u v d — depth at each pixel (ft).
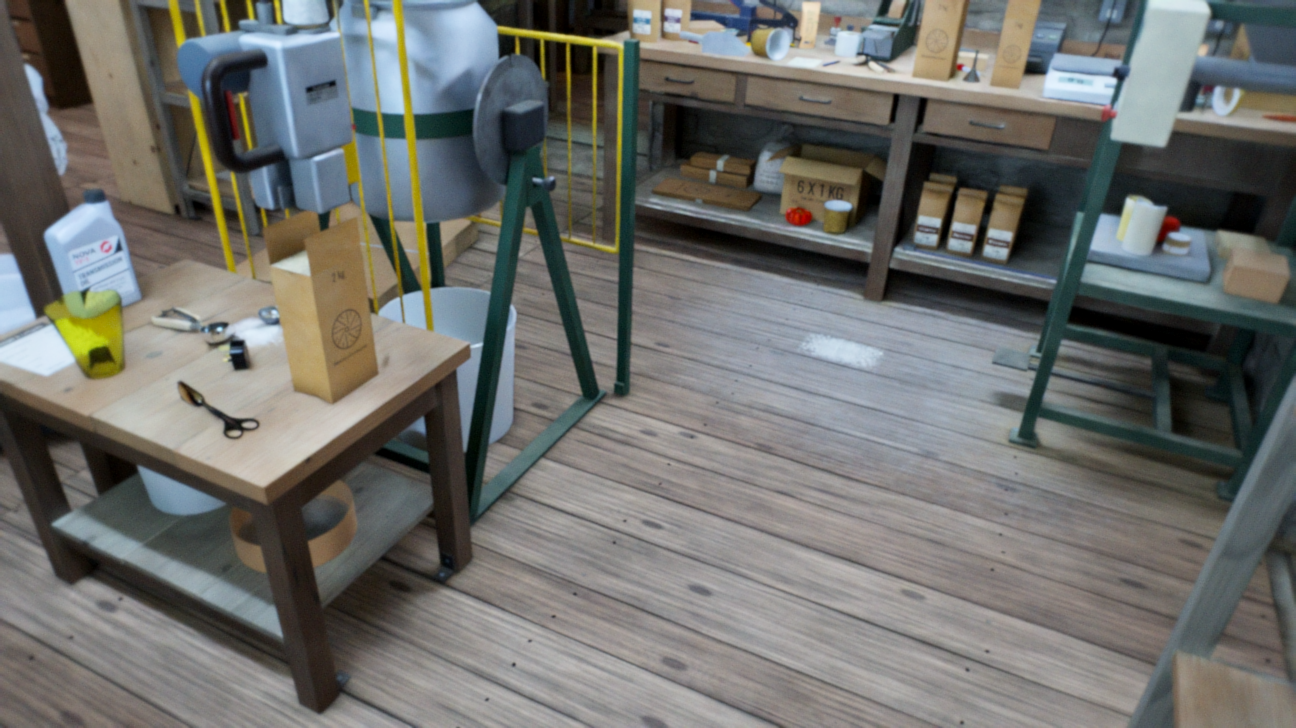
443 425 6.397
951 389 9.893
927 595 7.096
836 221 11.745
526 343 10.476
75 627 6.504
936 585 7.194
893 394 9.755
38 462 6.361
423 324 9.022
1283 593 7.393
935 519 7.919
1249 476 3.632
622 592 7.007
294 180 4.899
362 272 5.461
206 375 5.771
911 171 12.809
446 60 6.620
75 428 5.760
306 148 4.702
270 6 4.515
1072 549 7.637
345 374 5.557
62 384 5.620
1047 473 8.584
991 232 11.062
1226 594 3.814
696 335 10.785
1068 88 9.642
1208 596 3.854
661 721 5.982
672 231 13.732
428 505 6.879
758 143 14.059
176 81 12.854
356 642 6.475
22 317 8.017
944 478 8.454
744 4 12.725
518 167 7.017
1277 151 9.086
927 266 11.325
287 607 5.450
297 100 4.565
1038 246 11.757
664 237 13.504
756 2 13.077
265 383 5.712
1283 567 7.672
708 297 11.738
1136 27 8.716
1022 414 9.487
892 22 11.257
